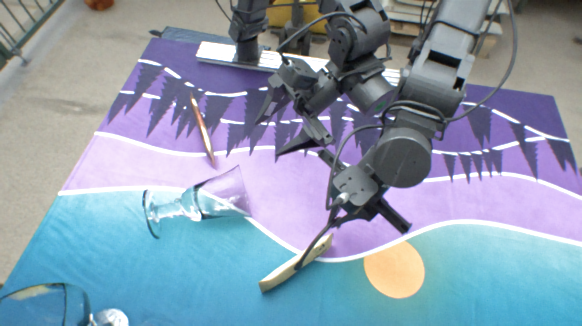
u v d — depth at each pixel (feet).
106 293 1.888
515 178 2.409
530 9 8.599
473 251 2.108
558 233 2.198
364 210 1.518
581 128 6.540
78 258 1.983
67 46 7.149
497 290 1.988
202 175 2.314
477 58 7.506
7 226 5.031
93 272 1.945
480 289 1.987
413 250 2.095
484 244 2.136
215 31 7.617
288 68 1.481
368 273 2.008
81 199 2.182
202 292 1.912
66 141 5.876
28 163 5.613
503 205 2.290
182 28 7.623
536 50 7.741
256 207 2.204
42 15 7.150
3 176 5.466
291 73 1.503
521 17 8.399
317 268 2.011
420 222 2.197
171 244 2.051
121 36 7.391
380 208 1.513
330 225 1.676
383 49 7.534
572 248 2.147
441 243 2.127
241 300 1.898
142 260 1.992
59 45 7.155
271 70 2.849
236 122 2.571
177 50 2.970
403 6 7.042
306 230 2.135
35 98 6.359
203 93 2.714
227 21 7.825
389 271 2.020
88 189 2.222
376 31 1.465
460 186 2.355
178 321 1.828
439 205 2.269
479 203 2.290
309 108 1.701
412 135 1.149
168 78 2.786
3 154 5.684
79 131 6.000
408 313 1.899
